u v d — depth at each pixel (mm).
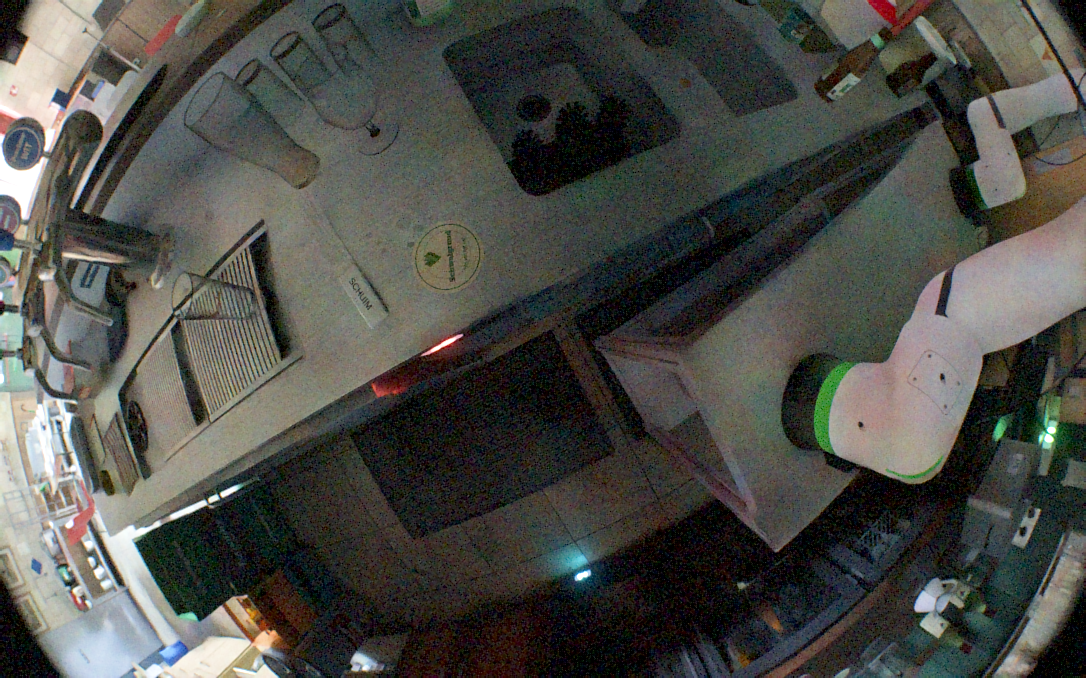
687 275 1309
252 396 396
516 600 1228
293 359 408
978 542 274
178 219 416
